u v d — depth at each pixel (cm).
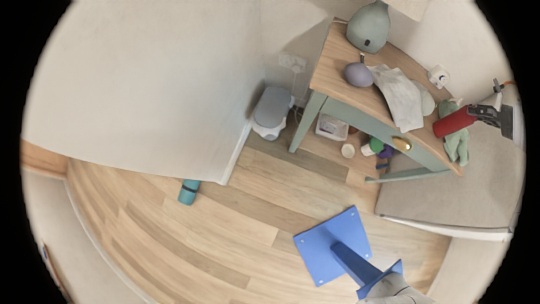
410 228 94.7
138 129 25.8
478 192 20.4
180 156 46.0
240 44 50.9
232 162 100.4
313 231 96.6
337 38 36.4
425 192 56.2
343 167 106.7
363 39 30.9
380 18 23.0
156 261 89.4
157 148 34.1
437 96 33.6
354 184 104.2
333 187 103.9
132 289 69.9
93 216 92.6
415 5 11.1
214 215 100.0
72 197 91.2
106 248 85.5
